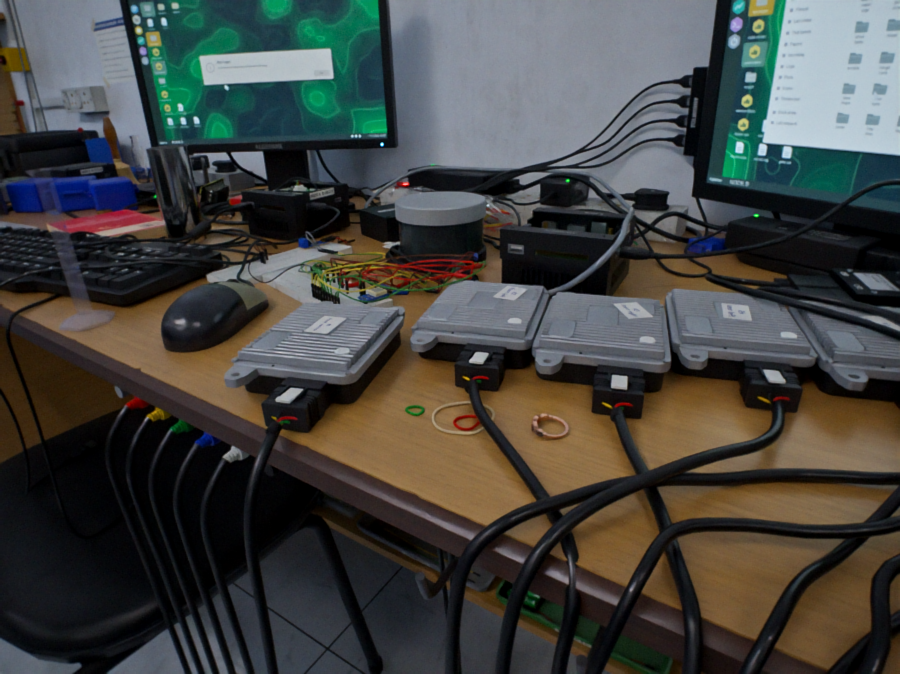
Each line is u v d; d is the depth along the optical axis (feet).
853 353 1.097
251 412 1.148
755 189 2.032
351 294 1.710
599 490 0.830
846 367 1.094
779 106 1.883
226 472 2.458
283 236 2.430
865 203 1.724
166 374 1.314
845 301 1.306
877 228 1.702
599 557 0.770
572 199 2.367
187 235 2.401
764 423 1.056
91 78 4.794
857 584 0.707
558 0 2.453
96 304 1.778
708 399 1.143
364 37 2.684
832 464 0.935
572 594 0.746
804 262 1.764
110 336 1.534
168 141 2.998
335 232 2.574
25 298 1.857
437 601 3.535
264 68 2.790
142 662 3.166
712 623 0.671
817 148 1.810
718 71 2.032
